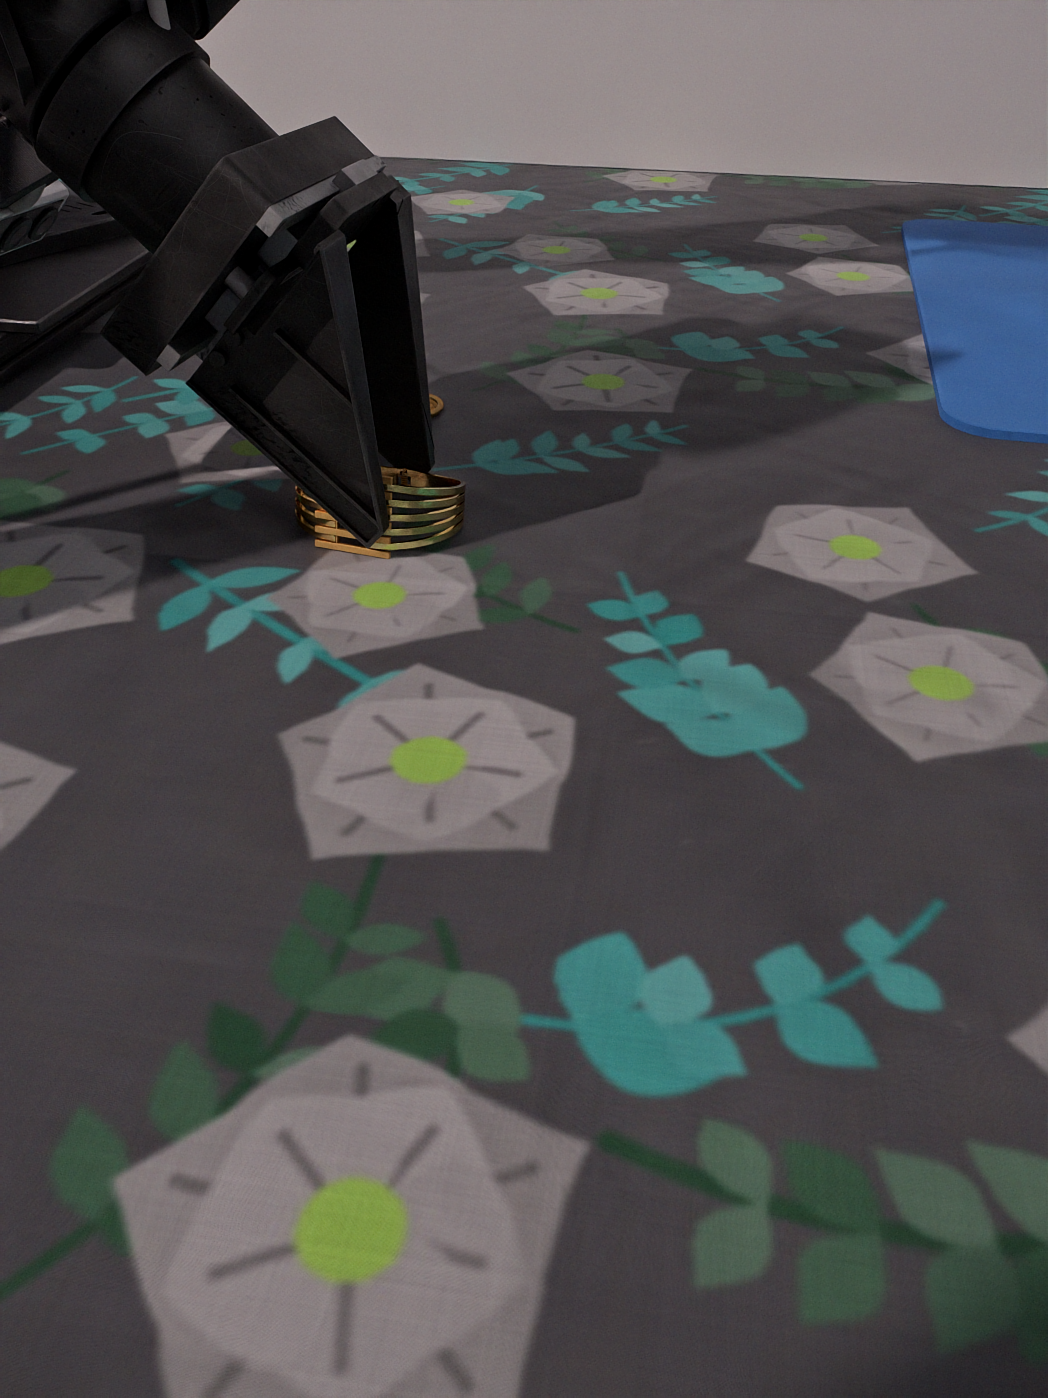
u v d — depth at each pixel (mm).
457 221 803
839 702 355
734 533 441
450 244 756
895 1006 261
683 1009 260
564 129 931
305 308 378
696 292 681
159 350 374
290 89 945
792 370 581
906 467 491
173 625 384
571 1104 240
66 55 357
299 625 385
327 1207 221
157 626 384
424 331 620
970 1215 221
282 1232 217
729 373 576
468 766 328
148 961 269
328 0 906
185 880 290
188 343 380
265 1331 203
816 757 333
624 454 498
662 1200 223
